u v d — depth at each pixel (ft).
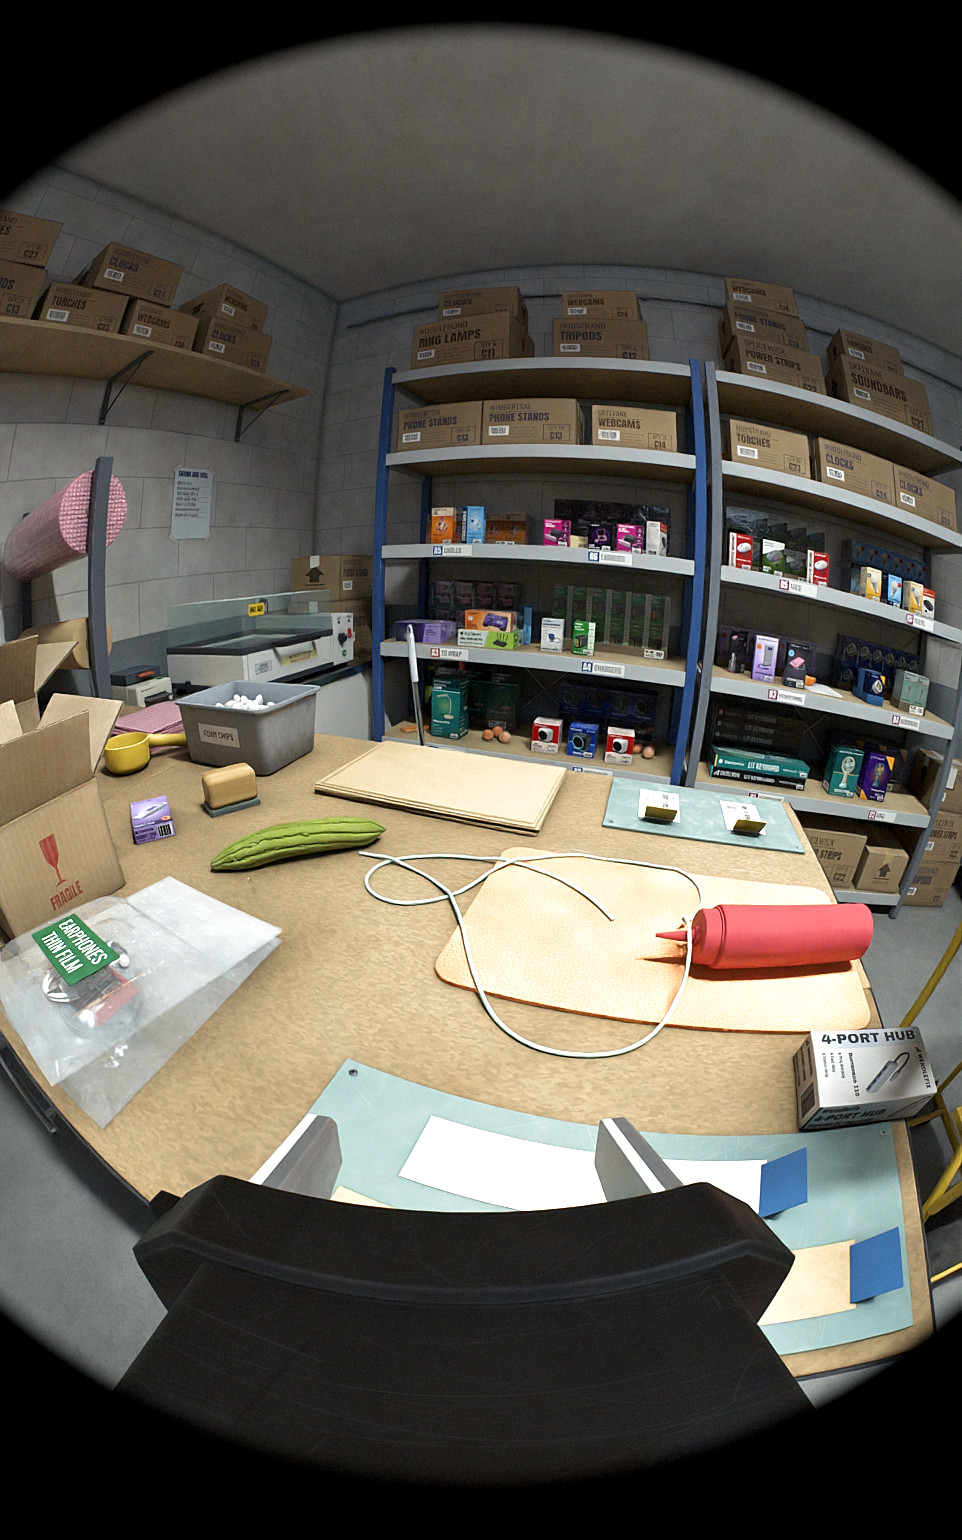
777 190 1.601
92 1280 0.822
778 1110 0.698
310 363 6.079
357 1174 0.619
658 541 5.123
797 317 3.275
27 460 2.512
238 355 3.837
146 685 4.145
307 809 2.016
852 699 4.812
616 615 6.038
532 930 1.346
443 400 6.083
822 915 1.065
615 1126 0.356
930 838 4.870
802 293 3.586
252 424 5.507
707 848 1.801
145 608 4.797
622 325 4.139
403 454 5.378
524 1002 1.095
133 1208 1.612
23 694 1.496
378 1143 0.695
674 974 1.152
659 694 6.808
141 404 3.609
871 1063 0.649
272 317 4.811
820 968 1.083
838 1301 0.199
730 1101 0.757
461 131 1.679
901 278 1.941
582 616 6.184
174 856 1.574
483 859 1.706
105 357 2.463
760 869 1.639
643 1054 0.926
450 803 2.038
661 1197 0.185
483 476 6.517
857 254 2.019
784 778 5.390
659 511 5.412
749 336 3.622
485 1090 0.851
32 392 2.135
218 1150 0.605
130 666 4.754
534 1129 0.744
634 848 1.810
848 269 2.429
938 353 2.901
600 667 5.519
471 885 1.556
